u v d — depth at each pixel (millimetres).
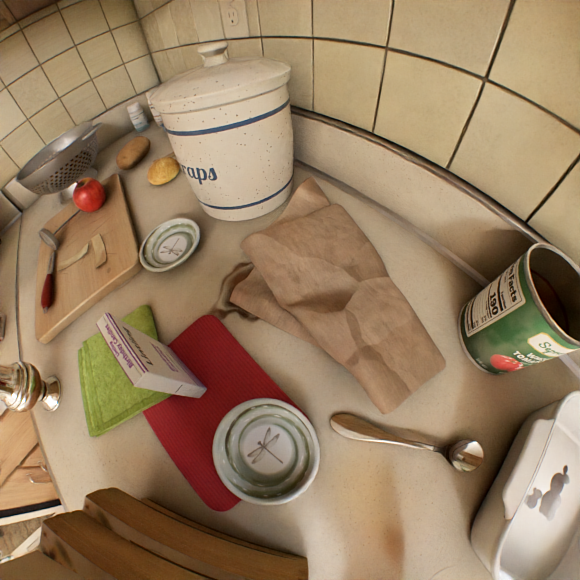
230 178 260
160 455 193
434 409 207
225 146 223
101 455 187
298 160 396
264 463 183
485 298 202
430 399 212
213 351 243
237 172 255
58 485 162
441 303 261
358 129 276
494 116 148
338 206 305
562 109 97
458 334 242
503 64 109
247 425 198
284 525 163
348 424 204
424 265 288
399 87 195
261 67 183
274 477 176
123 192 394
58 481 164
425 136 218
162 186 399
